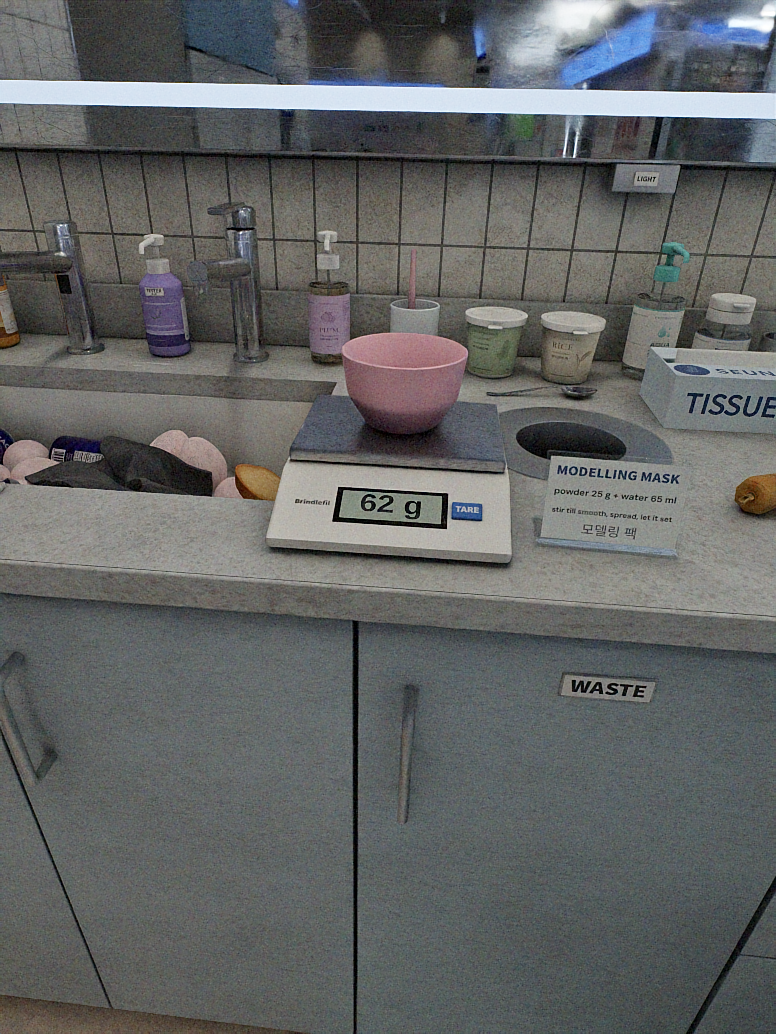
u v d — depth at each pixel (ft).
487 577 1.589
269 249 3.107
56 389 2.969
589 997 2.515
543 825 2.018
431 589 1.542
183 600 1.611
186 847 2.265
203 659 1.797
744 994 2.397
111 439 2.717
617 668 1.671
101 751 2.043
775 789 1.839
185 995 2.837
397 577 1.581
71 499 1.882
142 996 2.882
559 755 1.853
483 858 2.132
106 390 2.953
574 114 2.614
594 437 2.446
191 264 2.338
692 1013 2.501
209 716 1.913
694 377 2.339
